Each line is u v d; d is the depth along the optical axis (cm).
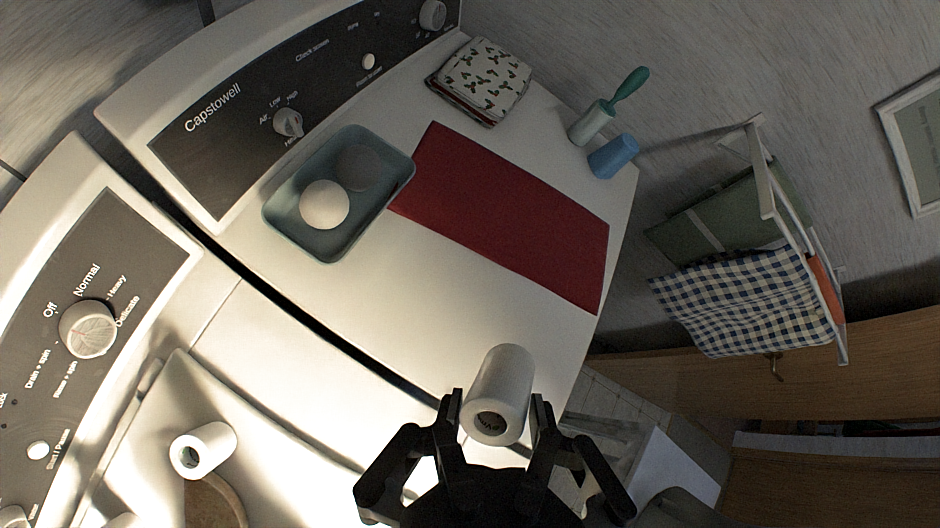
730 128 48.3
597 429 62.3
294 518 26.9
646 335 131.1
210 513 21.9
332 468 30.1
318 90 37.1
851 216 40.1
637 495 44.6
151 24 21.6
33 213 13.4
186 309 30.6
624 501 11.2
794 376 68.9
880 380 44.9
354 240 39.2
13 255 12.0
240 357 31.7
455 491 11.7
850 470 93.8
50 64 13.4
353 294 38.4
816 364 58.5
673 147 60.3
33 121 14.6
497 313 44.2
